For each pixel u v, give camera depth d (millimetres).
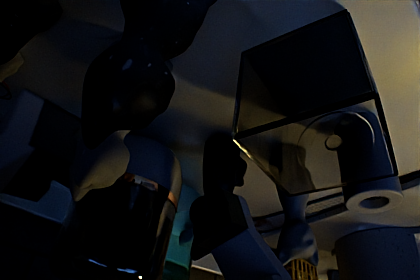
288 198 254
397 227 414
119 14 178
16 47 145
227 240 102
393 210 365
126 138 262
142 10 116
